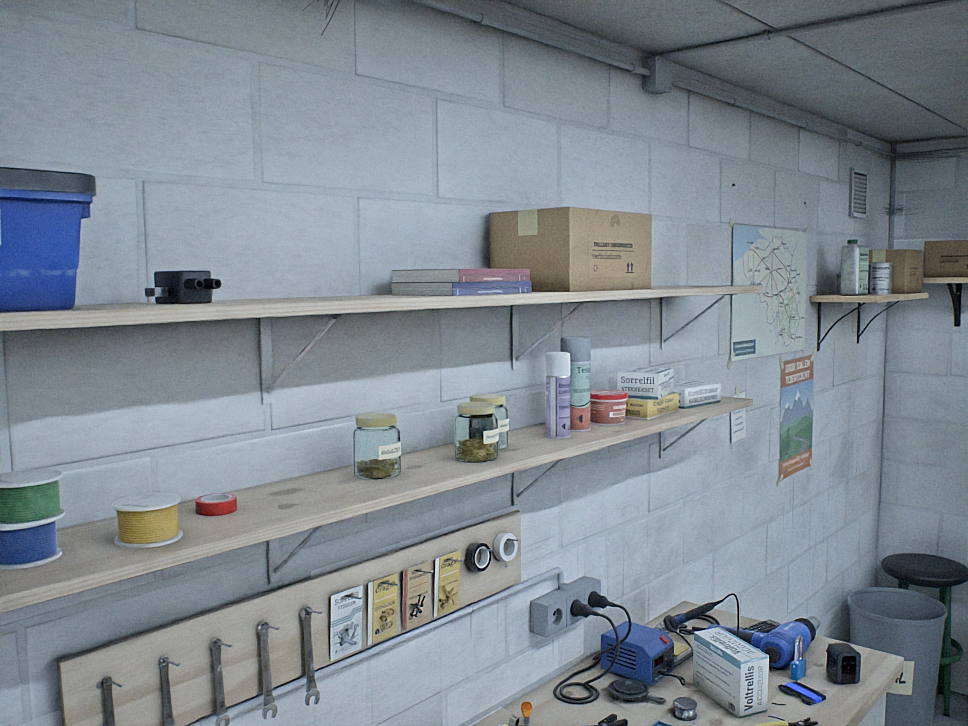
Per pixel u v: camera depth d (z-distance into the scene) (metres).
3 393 1.098
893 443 3.860
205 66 1.283
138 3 1.197
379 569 1.566
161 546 1.073
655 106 2.249
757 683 1.846
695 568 2.575
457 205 1.708
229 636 1.335
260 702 1.398
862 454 3.697
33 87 1.102
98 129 1.169
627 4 1.807
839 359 3.402
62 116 1.131
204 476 1.322
